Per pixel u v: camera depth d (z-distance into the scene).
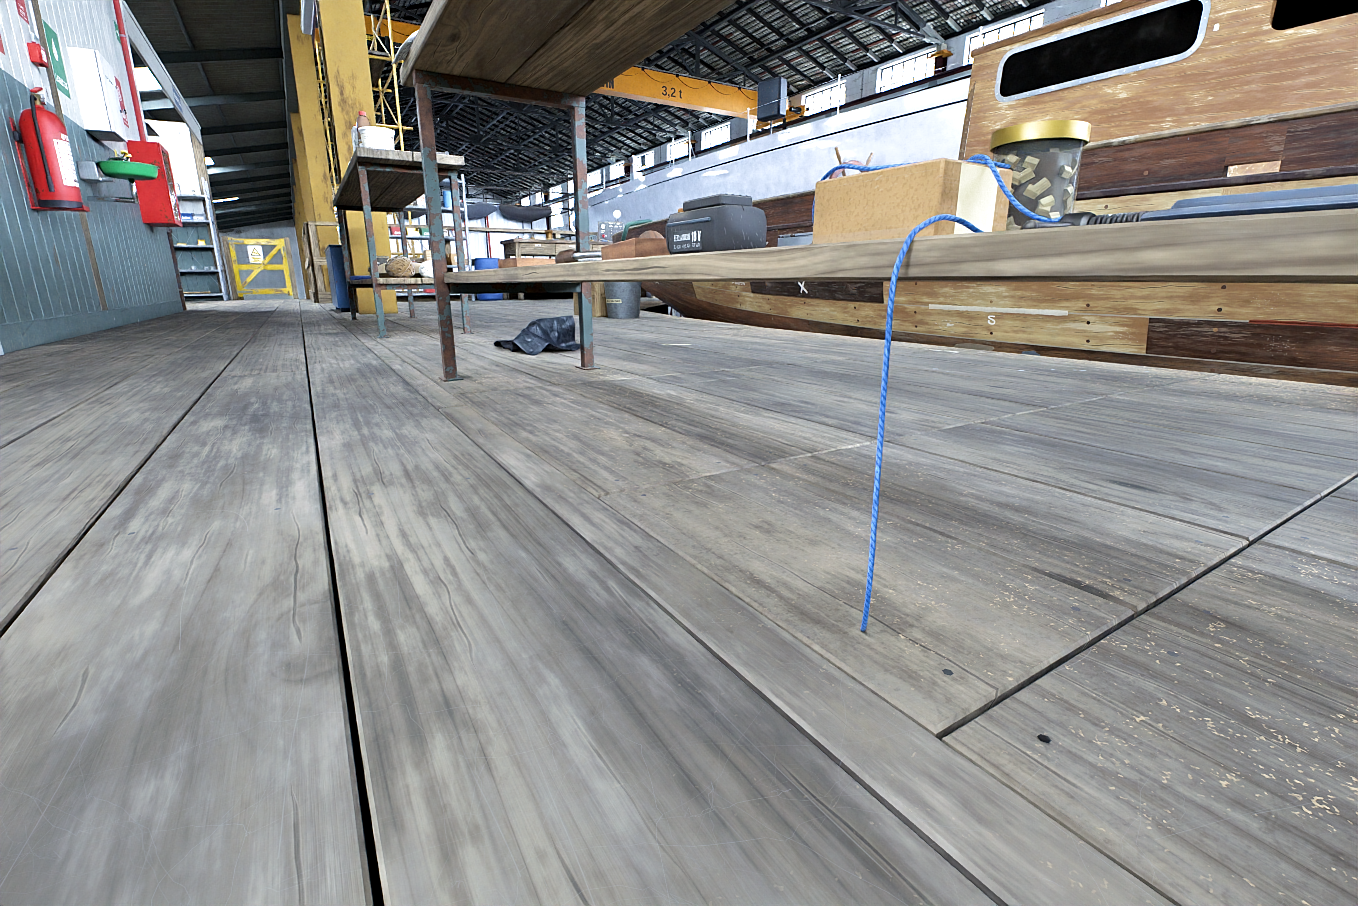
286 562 0.544
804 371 1.712
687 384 1.494
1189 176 1.702
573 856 0.264
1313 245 0.216
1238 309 1.664
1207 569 0.535
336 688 0.374
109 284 3.706
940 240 0.345
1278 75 1.965
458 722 0.345
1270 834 0.269
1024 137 0.538
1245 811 0.282
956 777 0.306
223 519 0.643
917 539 0.591
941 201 0.434
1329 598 0.475
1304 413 1.160
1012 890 0.247
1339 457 0.868
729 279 0.519
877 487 0.383
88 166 3.449
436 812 0.286
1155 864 0.257
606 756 0.321
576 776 0.307
